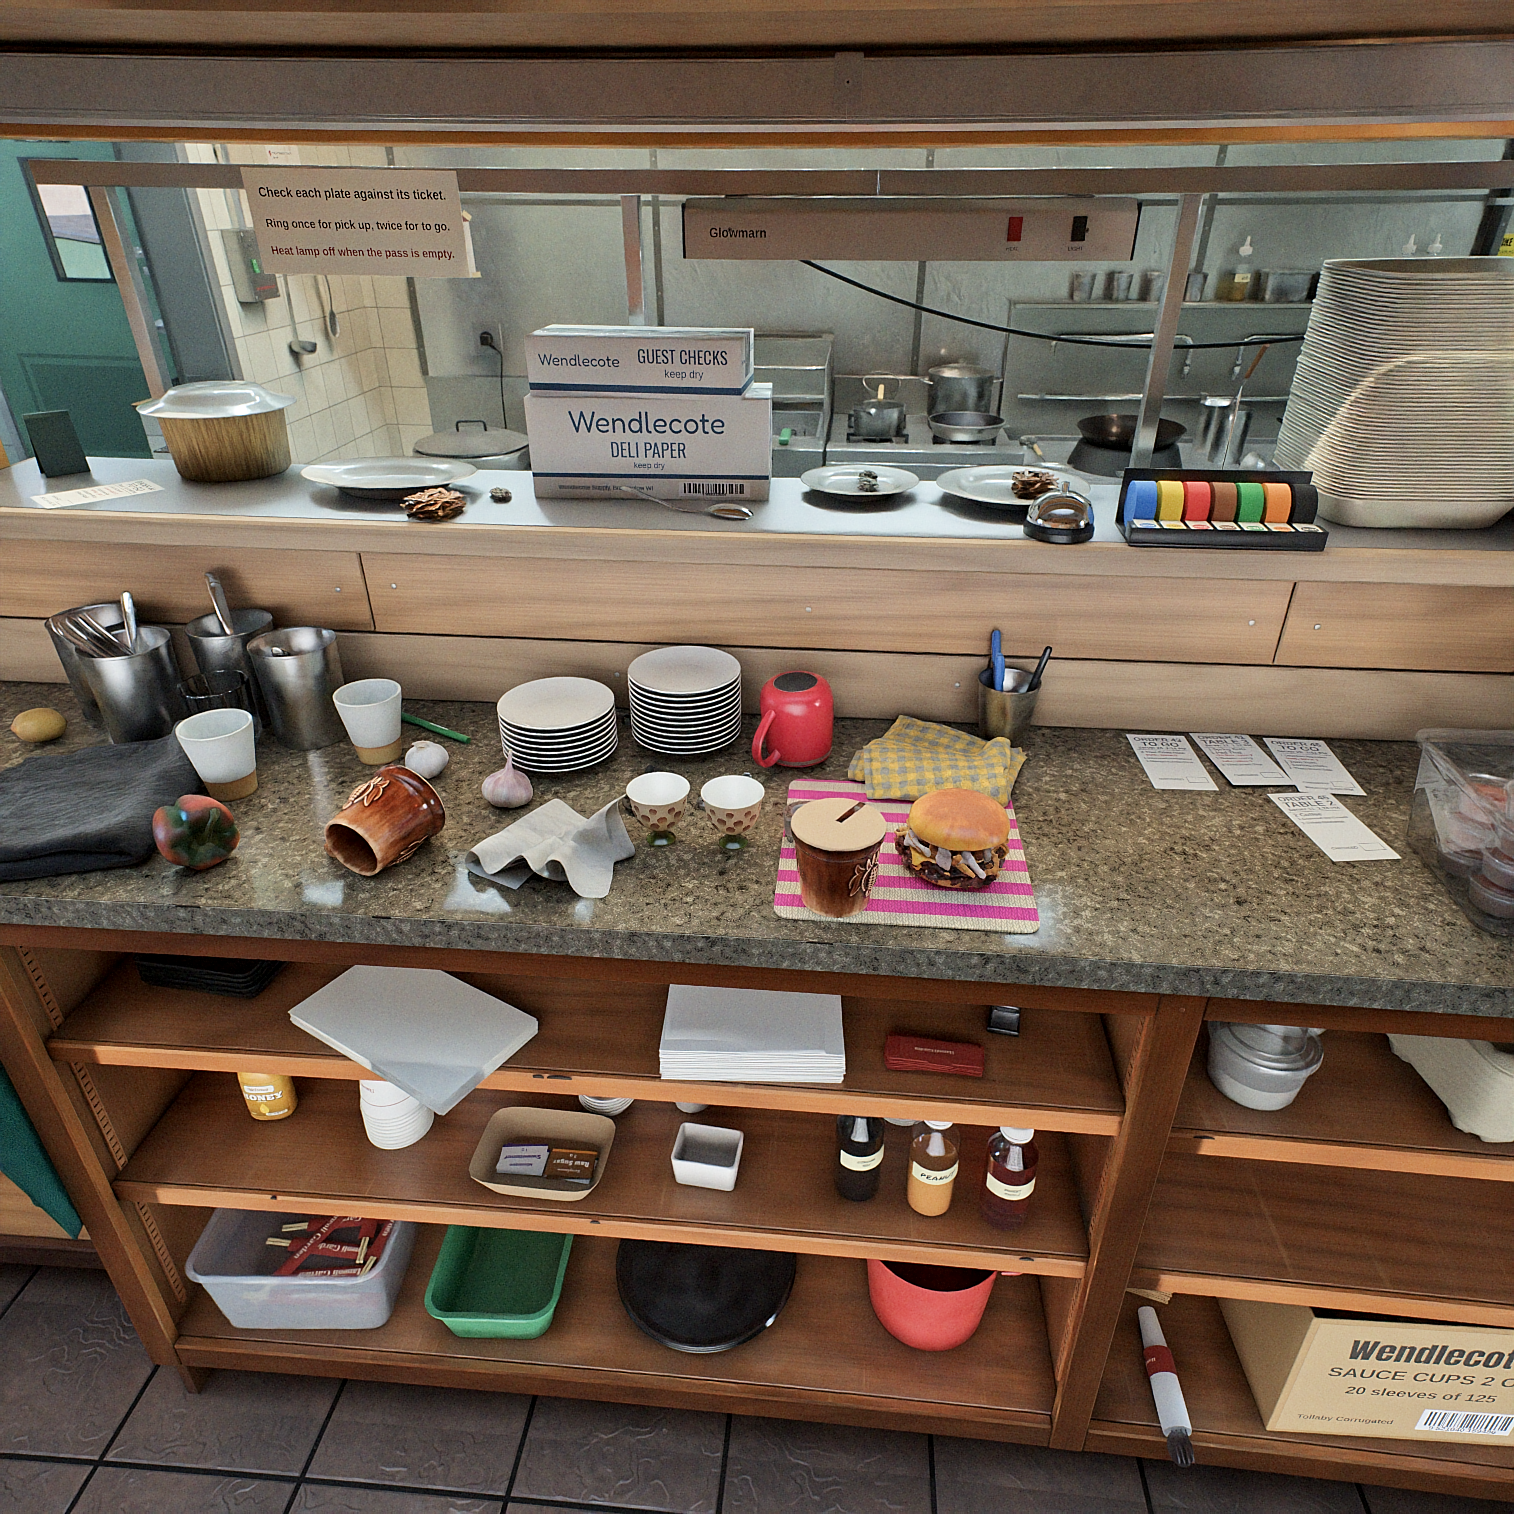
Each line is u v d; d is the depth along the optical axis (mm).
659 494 1373
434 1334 1510
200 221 3047
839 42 982
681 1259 1595
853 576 1310
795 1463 1507
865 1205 1330
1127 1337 1509
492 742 1348
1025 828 1170
